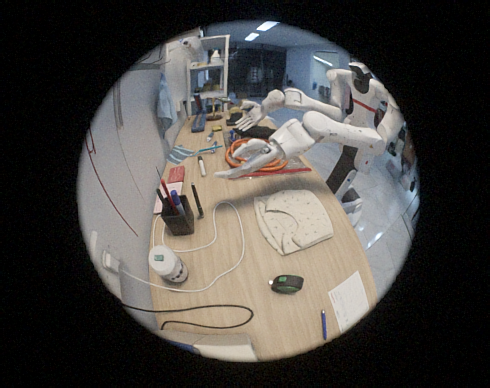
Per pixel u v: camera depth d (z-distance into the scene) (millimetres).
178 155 711
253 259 372
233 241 409
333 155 2292
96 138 138
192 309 248
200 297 280
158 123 566
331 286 292
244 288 311
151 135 499
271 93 568
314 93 4199
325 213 464
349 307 215
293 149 389
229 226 444
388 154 3224
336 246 387
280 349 153
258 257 377
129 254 254
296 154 402
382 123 305
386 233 1125
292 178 608
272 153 389
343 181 715
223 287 310
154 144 543
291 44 3016
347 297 247
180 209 366
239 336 176
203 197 521
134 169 366
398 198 1587
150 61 251
